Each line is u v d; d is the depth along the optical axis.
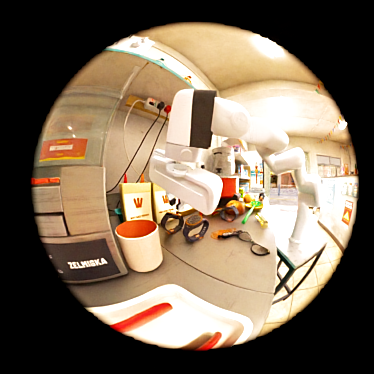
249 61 0.478
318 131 1.132
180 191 0.207
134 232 0.170
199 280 0.111
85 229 0.058
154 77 0.195
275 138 0.193
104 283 0.053
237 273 0.117
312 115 0.796
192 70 0.732
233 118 0.131
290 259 0.214
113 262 0.076
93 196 0.072
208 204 0.174
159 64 0.138
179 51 0.454
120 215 0.286
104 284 0.052
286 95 0.721
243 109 0.127
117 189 0.390
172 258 0.166
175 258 0.167
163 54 0.351
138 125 0.442
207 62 0.706
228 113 0.128
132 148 0.439
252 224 0.309
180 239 0.243
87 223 0.062
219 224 0.339
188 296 0.068
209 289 0.091
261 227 0.262
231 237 0.244
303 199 0.310
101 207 0.079
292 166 0.248
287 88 0.553
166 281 0.105
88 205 0.066
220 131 0.153
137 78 0.173
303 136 2.004
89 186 0.068
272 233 0.221
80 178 0.057
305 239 0.276
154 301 0.057
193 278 0.116
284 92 0.682
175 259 0.163
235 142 1.320
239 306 0.050
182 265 0.147
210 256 0.174
